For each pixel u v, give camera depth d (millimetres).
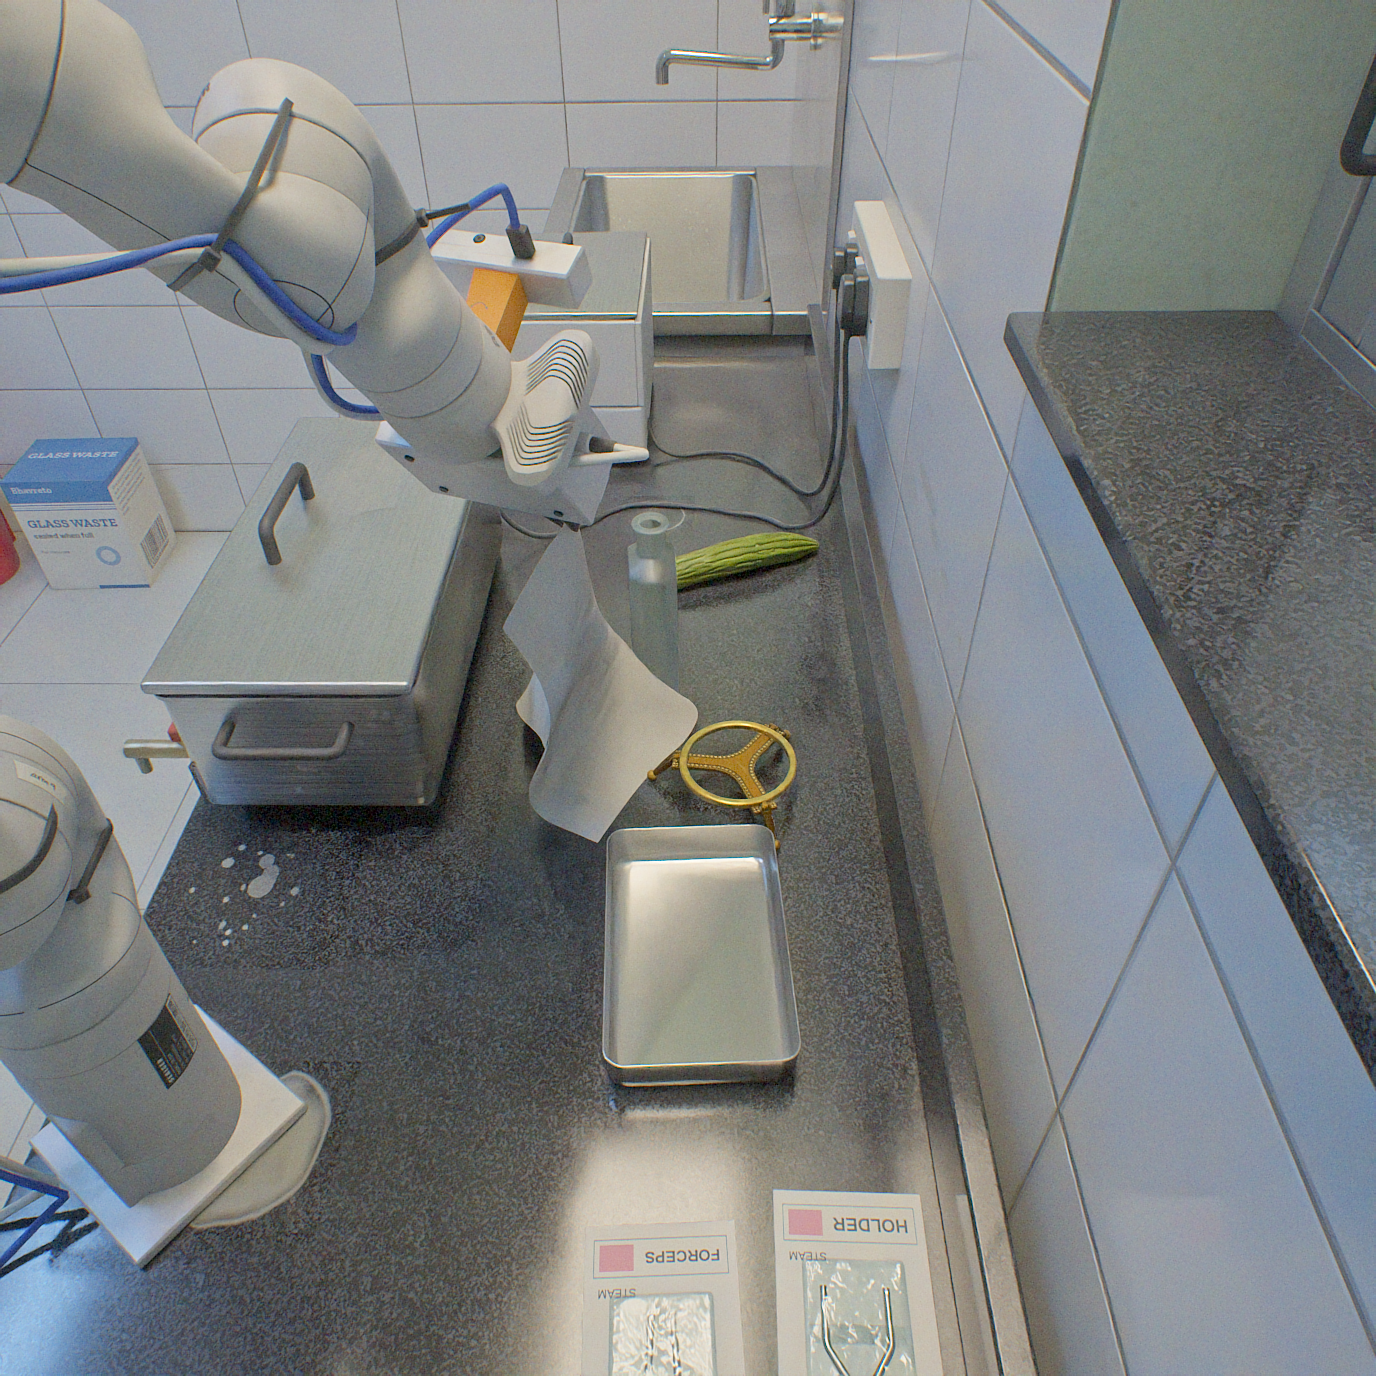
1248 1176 357
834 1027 738
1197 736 395
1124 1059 462
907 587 955
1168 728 419
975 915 714
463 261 597
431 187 2196
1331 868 289
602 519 1224
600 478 650
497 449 597
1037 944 582
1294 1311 329
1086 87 511
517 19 1993
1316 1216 318
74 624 2490
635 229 2123
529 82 2063
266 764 823
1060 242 549
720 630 1069
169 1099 611
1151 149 519
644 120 2104
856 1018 743
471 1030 741
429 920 810
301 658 783
